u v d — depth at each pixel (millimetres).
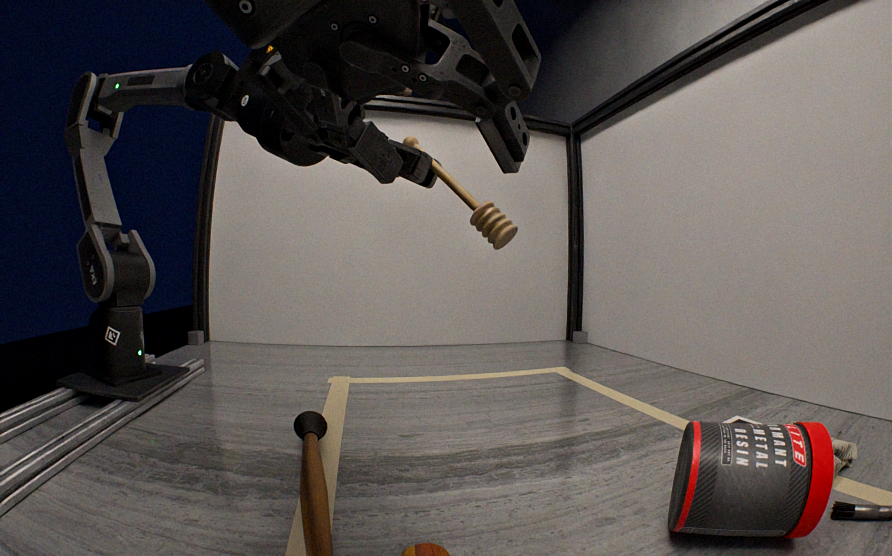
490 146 162
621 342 727
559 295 897
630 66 728
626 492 222
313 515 166
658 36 624
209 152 663
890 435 157
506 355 722
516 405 431
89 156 305
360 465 270
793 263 356
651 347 636
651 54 655
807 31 274
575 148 895
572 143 885
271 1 90
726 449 149
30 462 103
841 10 207
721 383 451
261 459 254
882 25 153
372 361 639
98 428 198
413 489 240
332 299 755
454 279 827
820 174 306
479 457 296
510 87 125
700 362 514
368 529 187
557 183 903
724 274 478
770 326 388
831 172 289
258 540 156
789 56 317
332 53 135
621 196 741
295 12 95
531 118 856
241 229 704
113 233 325
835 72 251
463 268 833
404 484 246
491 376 565
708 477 144
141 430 244
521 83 123
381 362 635
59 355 2357
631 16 696
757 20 334
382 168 215
